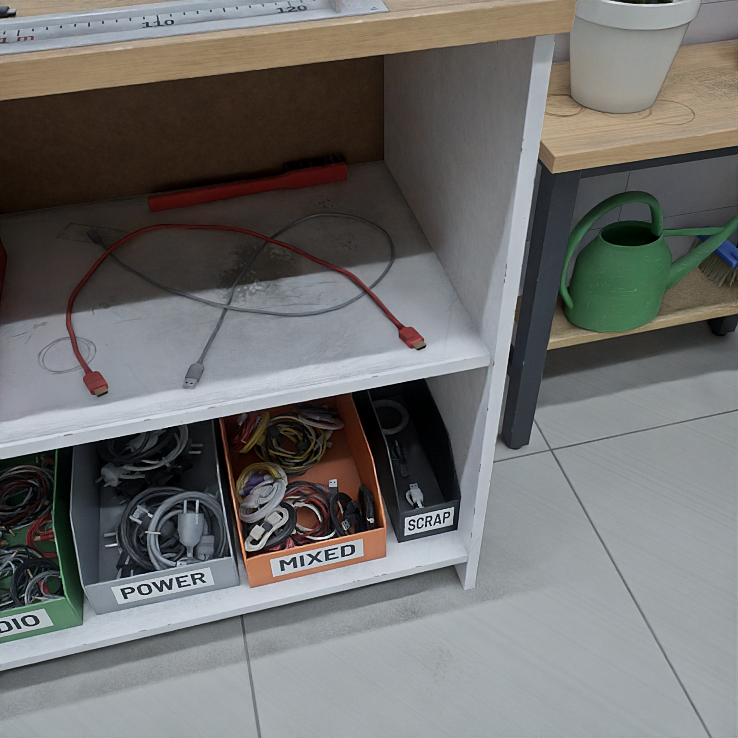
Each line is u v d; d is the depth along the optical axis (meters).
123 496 1.260
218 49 0.568
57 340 0.934
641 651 1.162
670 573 1.256
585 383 1.569
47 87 0.556
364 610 1.219
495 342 0.878
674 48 1.012
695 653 1.159
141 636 1.104
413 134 1.046
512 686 1.128
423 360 0.896
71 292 1.001
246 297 0.986
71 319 0.961
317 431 1.353
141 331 0.943
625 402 1.529
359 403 1.314
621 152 1.010
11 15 0.601
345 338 0.926
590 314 1.326
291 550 1.100
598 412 1.511
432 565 1.168
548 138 1.023
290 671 1.150
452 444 1.144
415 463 1.298
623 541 1.301
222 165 1.171
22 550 1.170
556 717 1.095
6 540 1.182
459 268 0.957
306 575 1.153
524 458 1.433
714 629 1.185
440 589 1.243
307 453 1.301
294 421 1.347
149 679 1.144
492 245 0.831
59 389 0.873
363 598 1.234
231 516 1.229
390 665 1.154
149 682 1.142
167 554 1.146
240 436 1.285
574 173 1.051
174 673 1.150
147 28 0.572
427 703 1.112
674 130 1.032
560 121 1.057
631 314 1.321
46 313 0.971
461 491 1.143
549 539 1.306
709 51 1.216
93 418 0.840
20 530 1.216
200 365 0.886
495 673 1.142
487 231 0.838
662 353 1.629
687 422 1.489
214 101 1.103
